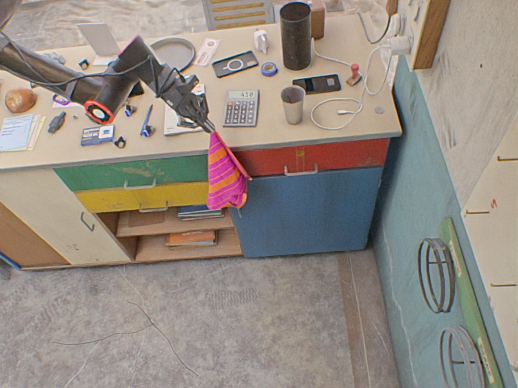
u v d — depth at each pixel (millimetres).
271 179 1493
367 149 1368
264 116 1391
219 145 1272
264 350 1871
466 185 928
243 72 1515
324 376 1788
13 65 1072
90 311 2059
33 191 1557
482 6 793
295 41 1379
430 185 1164
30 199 1600
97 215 1704
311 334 1885
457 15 905
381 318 1888
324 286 1995
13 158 1417
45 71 1079
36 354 1976
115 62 1139
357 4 3090
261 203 1622
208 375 1842
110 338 1977
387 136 1314
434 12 953
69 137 1440
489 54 781
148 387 1843
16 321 2075
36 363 1954
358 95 1394
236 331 1929
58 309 2084
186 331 1955
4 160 1417
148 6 3372
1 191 1552
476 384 961
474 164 880
